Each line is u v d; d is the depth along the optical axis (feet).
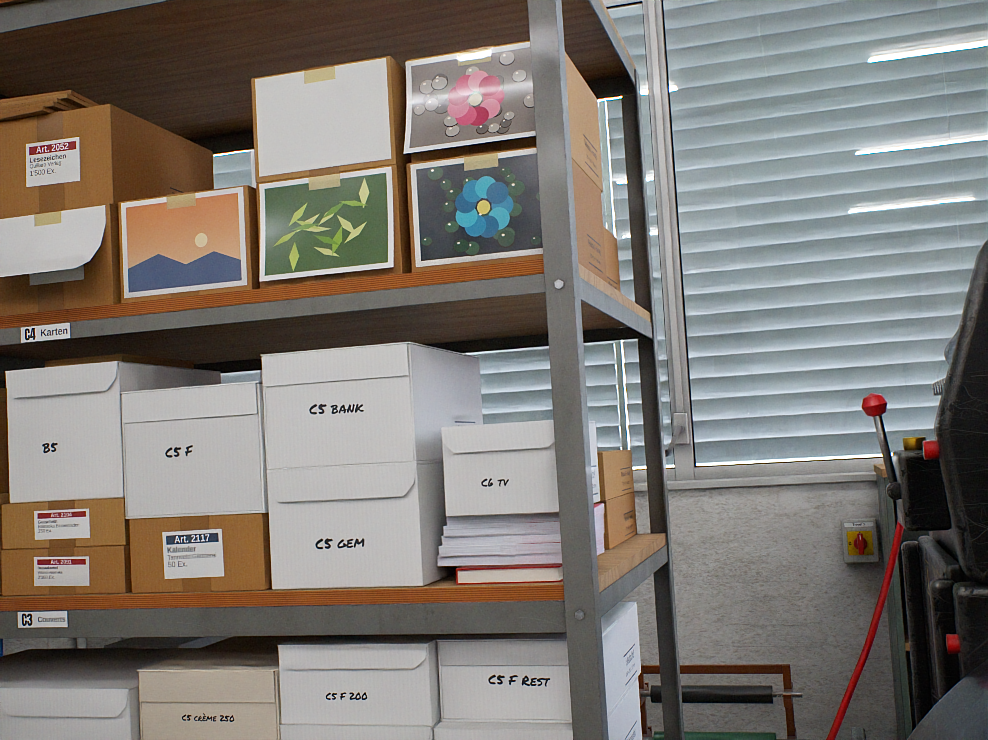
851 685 5.258
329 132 5.359
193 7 6.044
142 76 7.055
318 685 5.280
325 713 5.263
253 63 6.941
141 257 5.614
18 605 5.666
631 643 5.806
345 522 5.252
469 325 6.863
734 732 10.334
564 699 5.030
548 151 4.994
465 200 5.158
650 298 7.338
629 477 7.205
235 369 8.276
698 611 11.254
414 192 5.231
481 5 6.245
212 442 5.454
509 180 5.104
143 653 6.559
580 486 4.871
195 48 6.637
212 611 5.353
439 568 5.358
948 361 5.003
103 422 5.700
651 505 7.380
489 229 5.118
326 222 5.326
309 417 5.330
